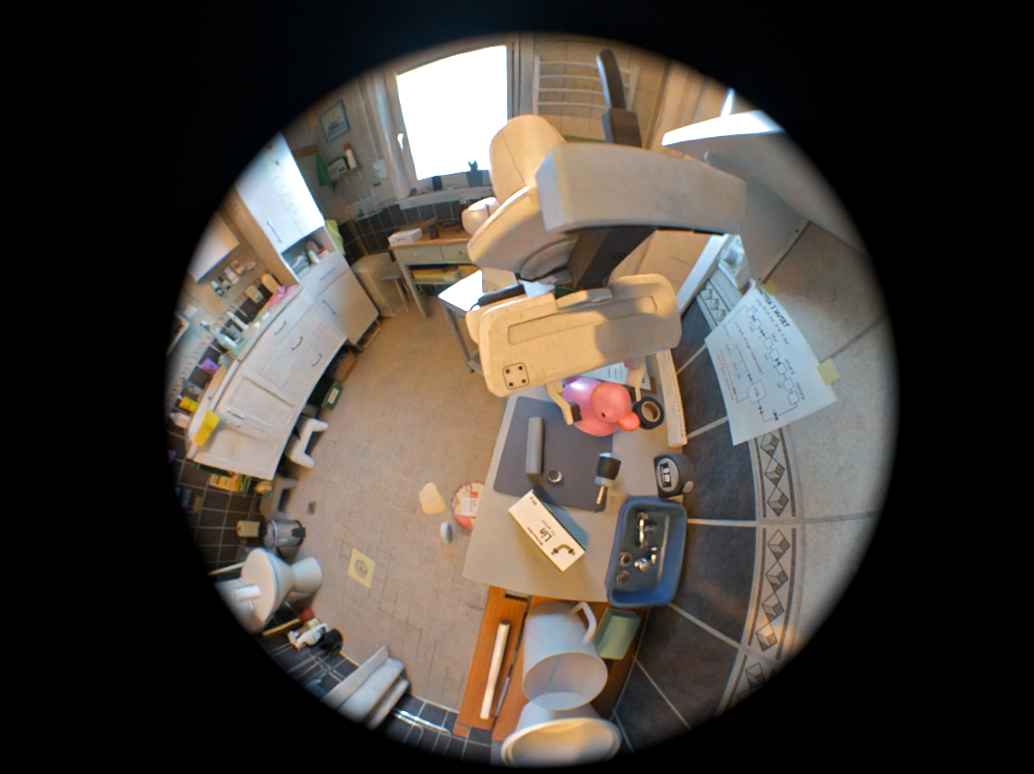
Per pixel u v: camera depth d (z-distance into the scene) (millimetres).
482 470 1080
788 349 123
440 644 575
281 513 704
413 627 605
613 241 75
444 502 978
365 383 1320
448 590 749
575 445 311
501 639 190
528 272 155
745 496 154
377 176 697
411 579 752
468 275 1259
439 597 723
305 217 523
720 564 146
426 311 1621
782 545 83
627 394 159
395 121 434
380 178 740
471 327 158
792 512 88
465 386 1329
